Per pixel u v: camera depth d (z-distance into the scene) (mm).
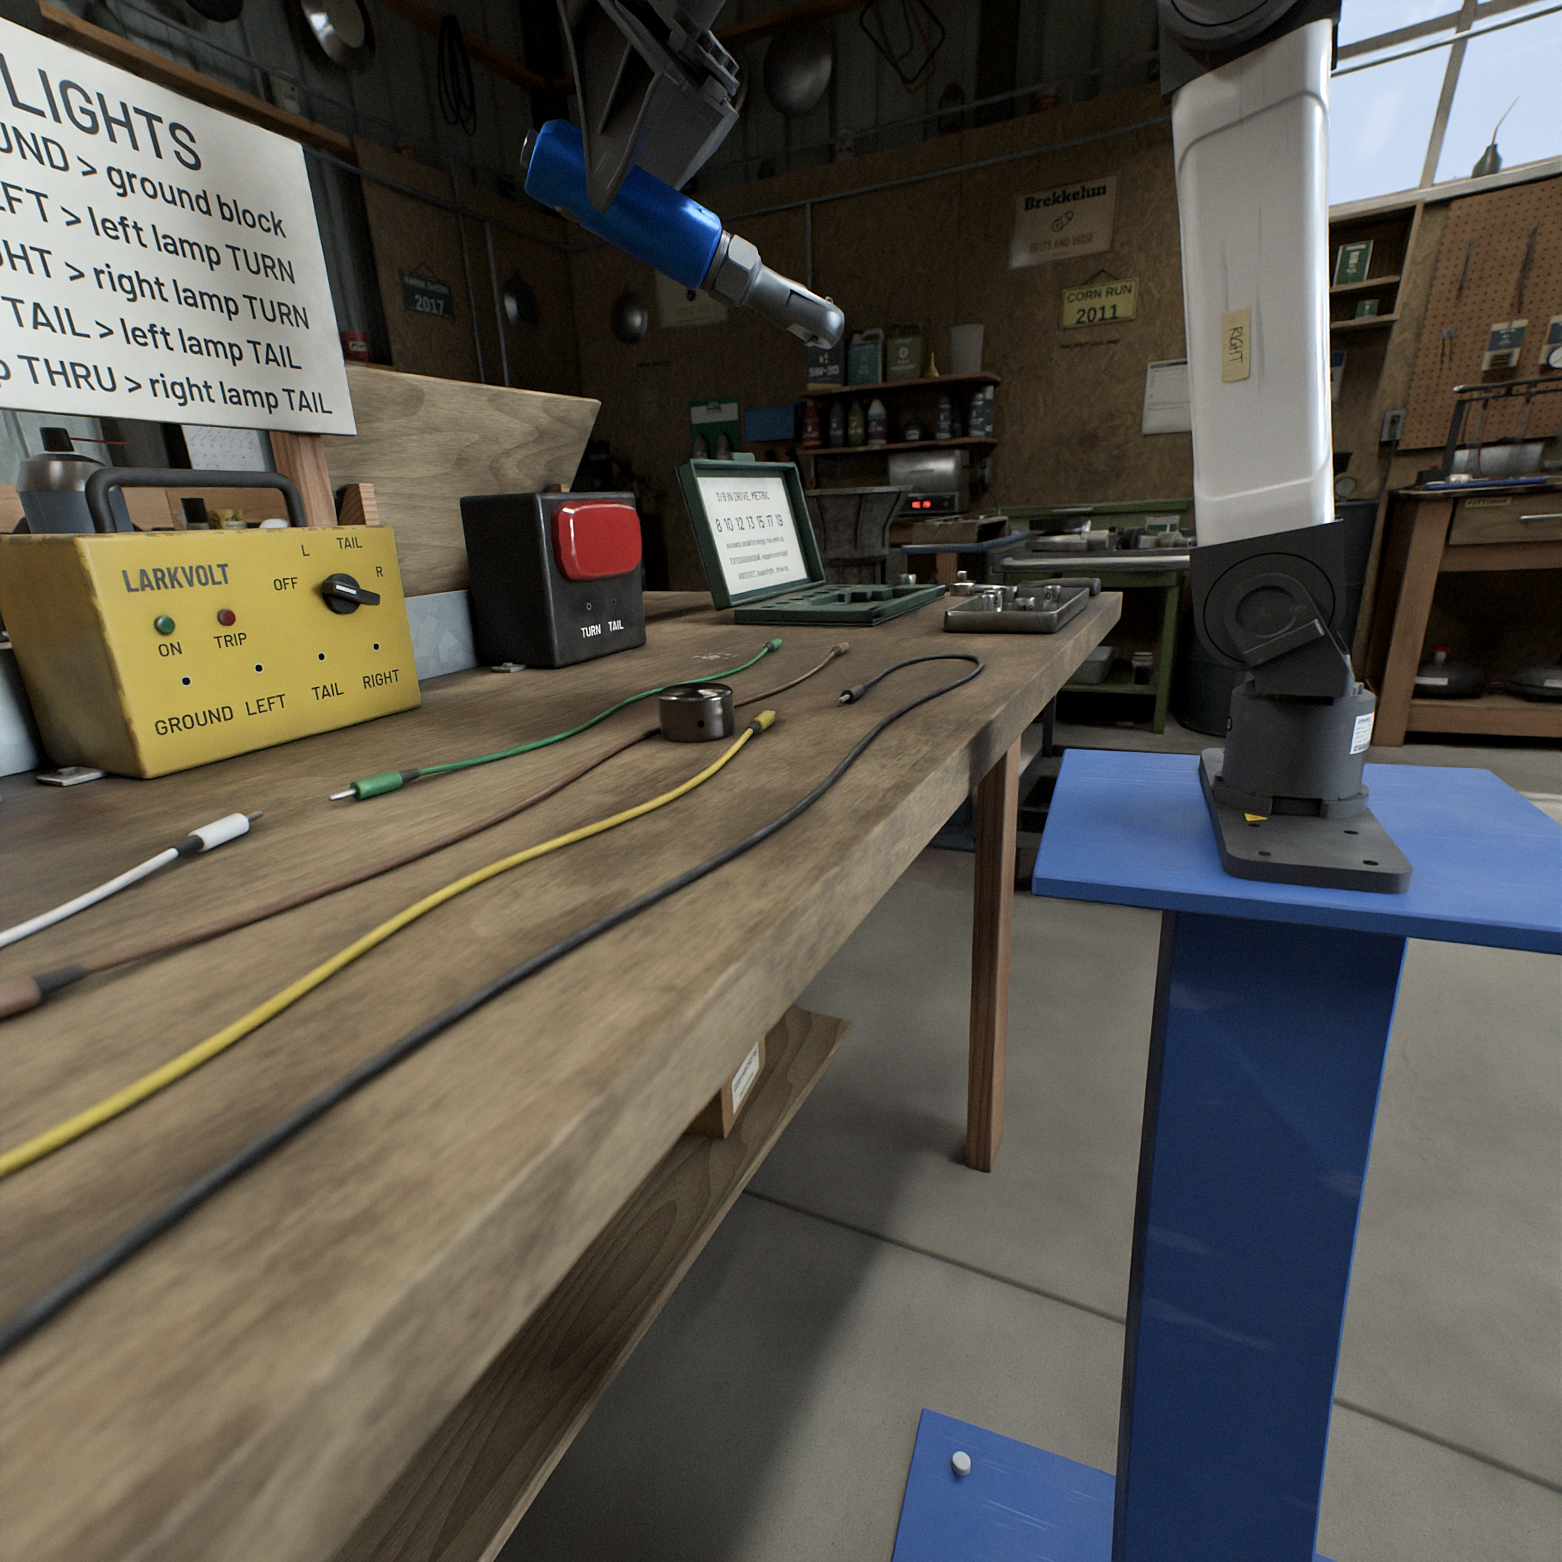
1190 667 3798
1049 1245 1260
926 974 1972
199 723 529
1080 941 2088
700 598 1376
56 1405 152
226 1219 187
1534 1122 1479
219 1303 168
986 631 906
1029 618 883
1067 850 463
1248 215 417
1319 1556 903
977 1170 1400
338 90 3867
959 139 4001
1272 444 433
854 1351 1118
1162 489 4031
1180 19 395
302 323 719
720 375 4778
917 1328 1144
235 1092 228
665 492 5120
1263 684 449
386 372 953
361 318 4032
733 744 533
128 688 494
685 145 582
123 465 3193
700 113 575
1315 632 429
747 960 285
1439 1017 1756
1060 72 3900
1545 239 3320
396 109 4122
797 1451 1009
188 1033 255
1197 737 3709
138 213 615
